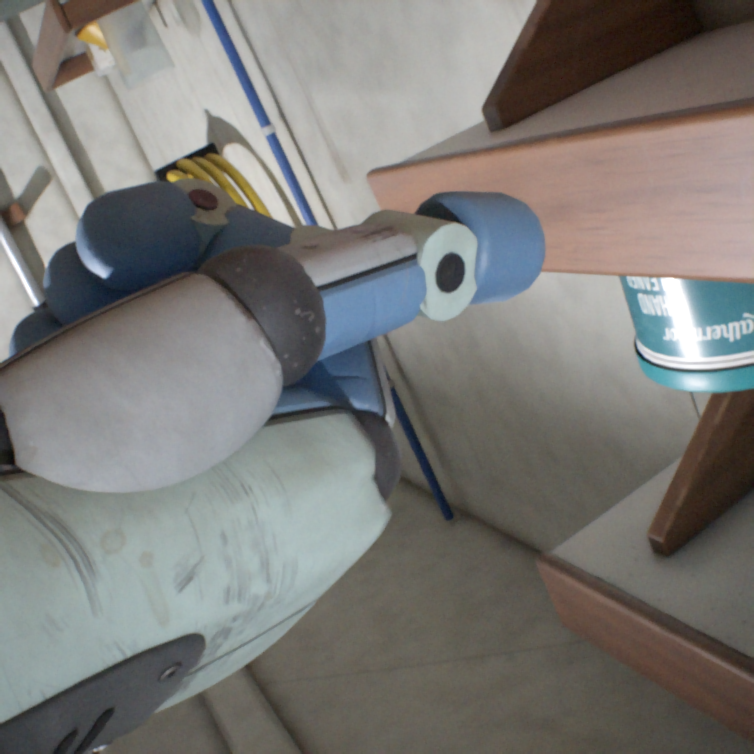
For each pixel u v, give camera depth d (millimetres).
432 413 1357
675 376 445
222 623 104
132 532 93
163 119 1885
